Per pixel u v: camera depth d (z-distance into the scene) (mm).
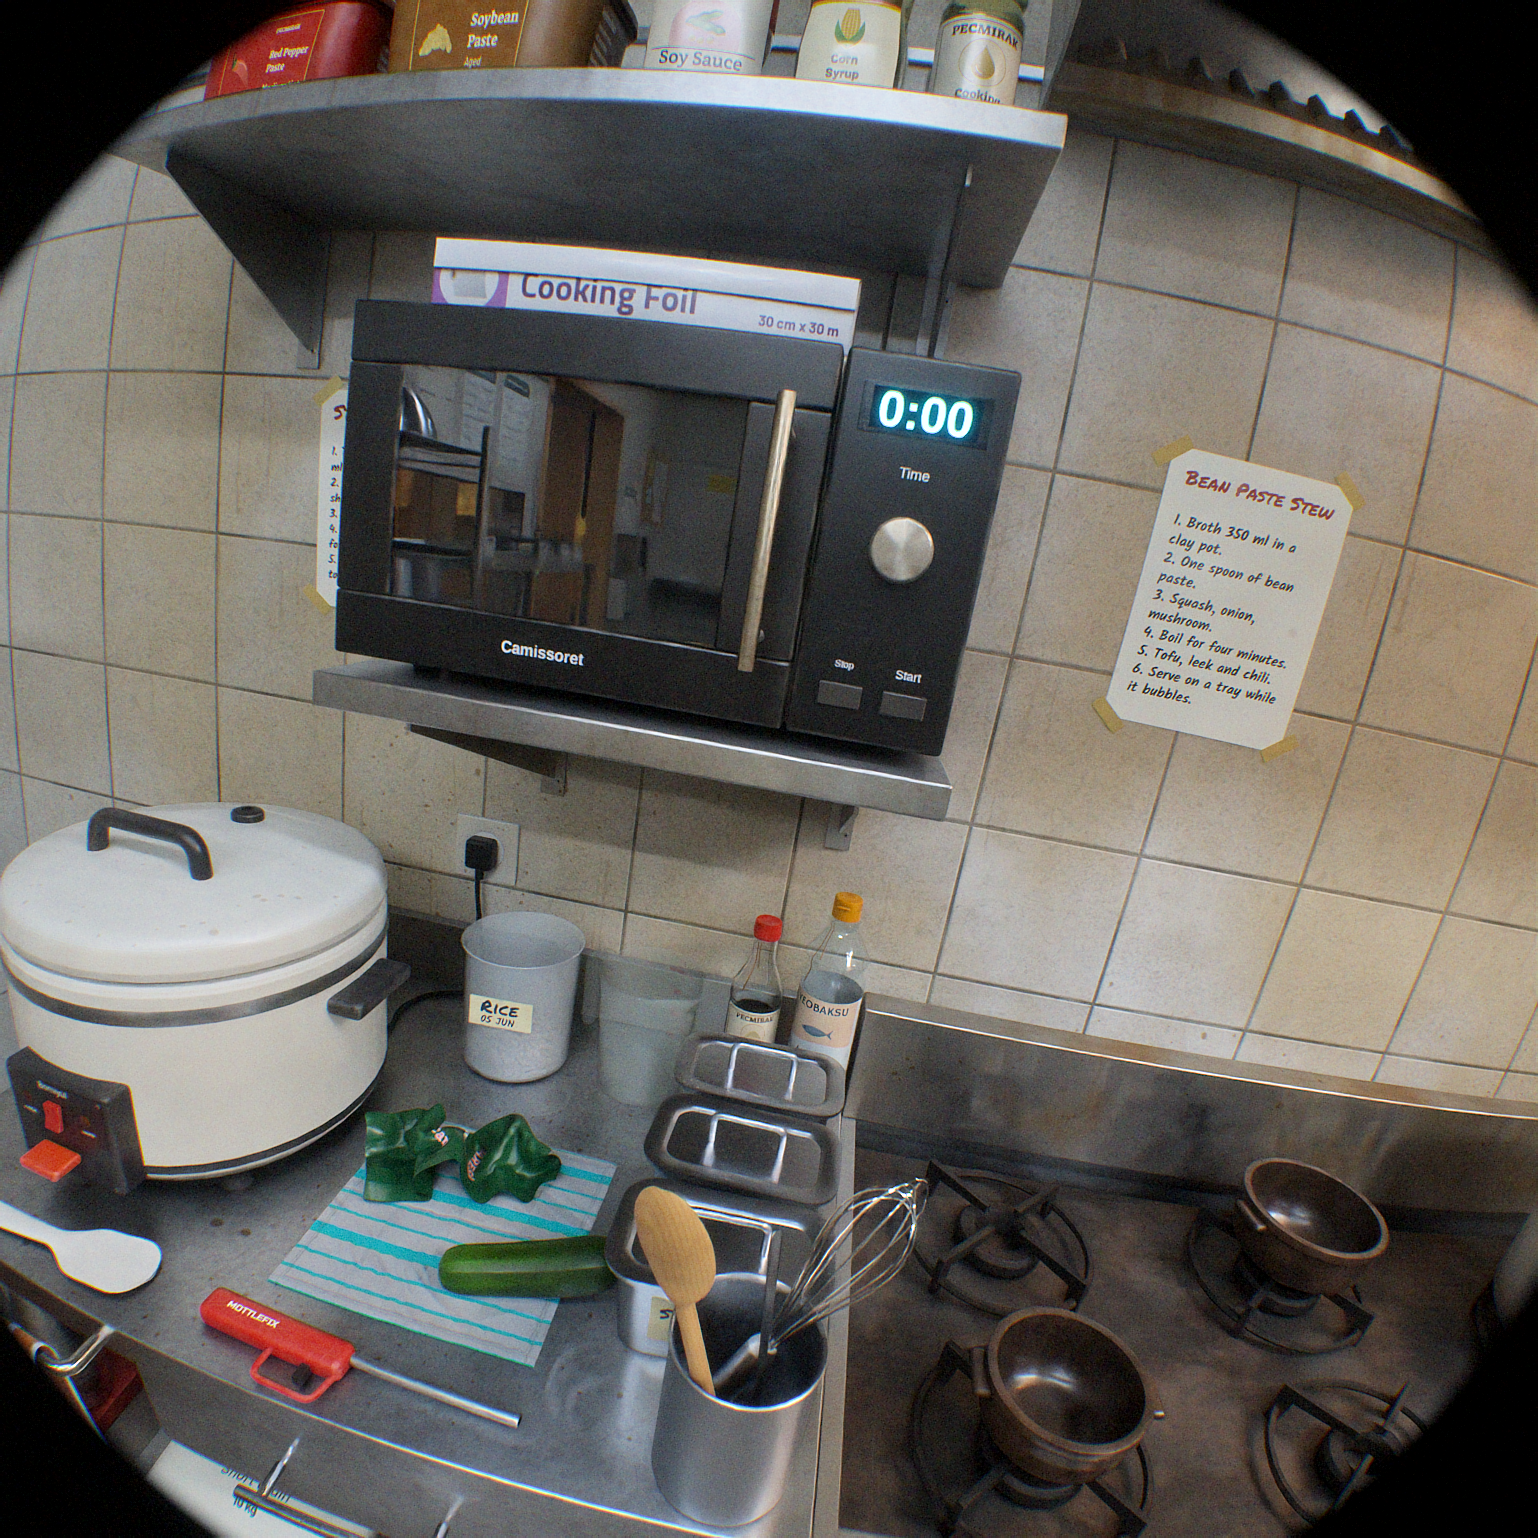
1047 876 938
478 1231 684
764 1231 590
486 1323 598
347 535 562
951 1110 981
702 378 505
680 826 981
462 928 1035
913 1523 566
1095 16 671
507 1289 609
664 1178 687
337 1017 704
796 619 538
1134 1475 616
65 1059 582
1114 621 854
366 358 527
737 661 509
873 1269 823
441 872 1042
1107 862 924
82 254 881
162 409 925
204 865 642
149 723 1045
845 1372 658
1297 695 845
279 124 567
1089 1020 979
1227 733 866
